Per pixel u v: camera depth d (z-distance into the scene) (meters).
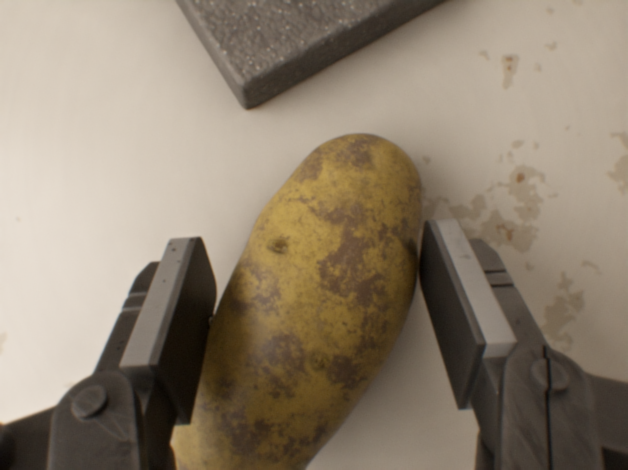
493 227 0.132
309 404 0.088
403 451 0.122
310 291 0.090
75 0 0.129
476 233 0.131
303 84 0.132
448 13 0.139
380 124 0.133
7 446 0.062
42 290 0.119
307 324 0.089
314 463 0.119
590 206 0.135
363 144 0.104
